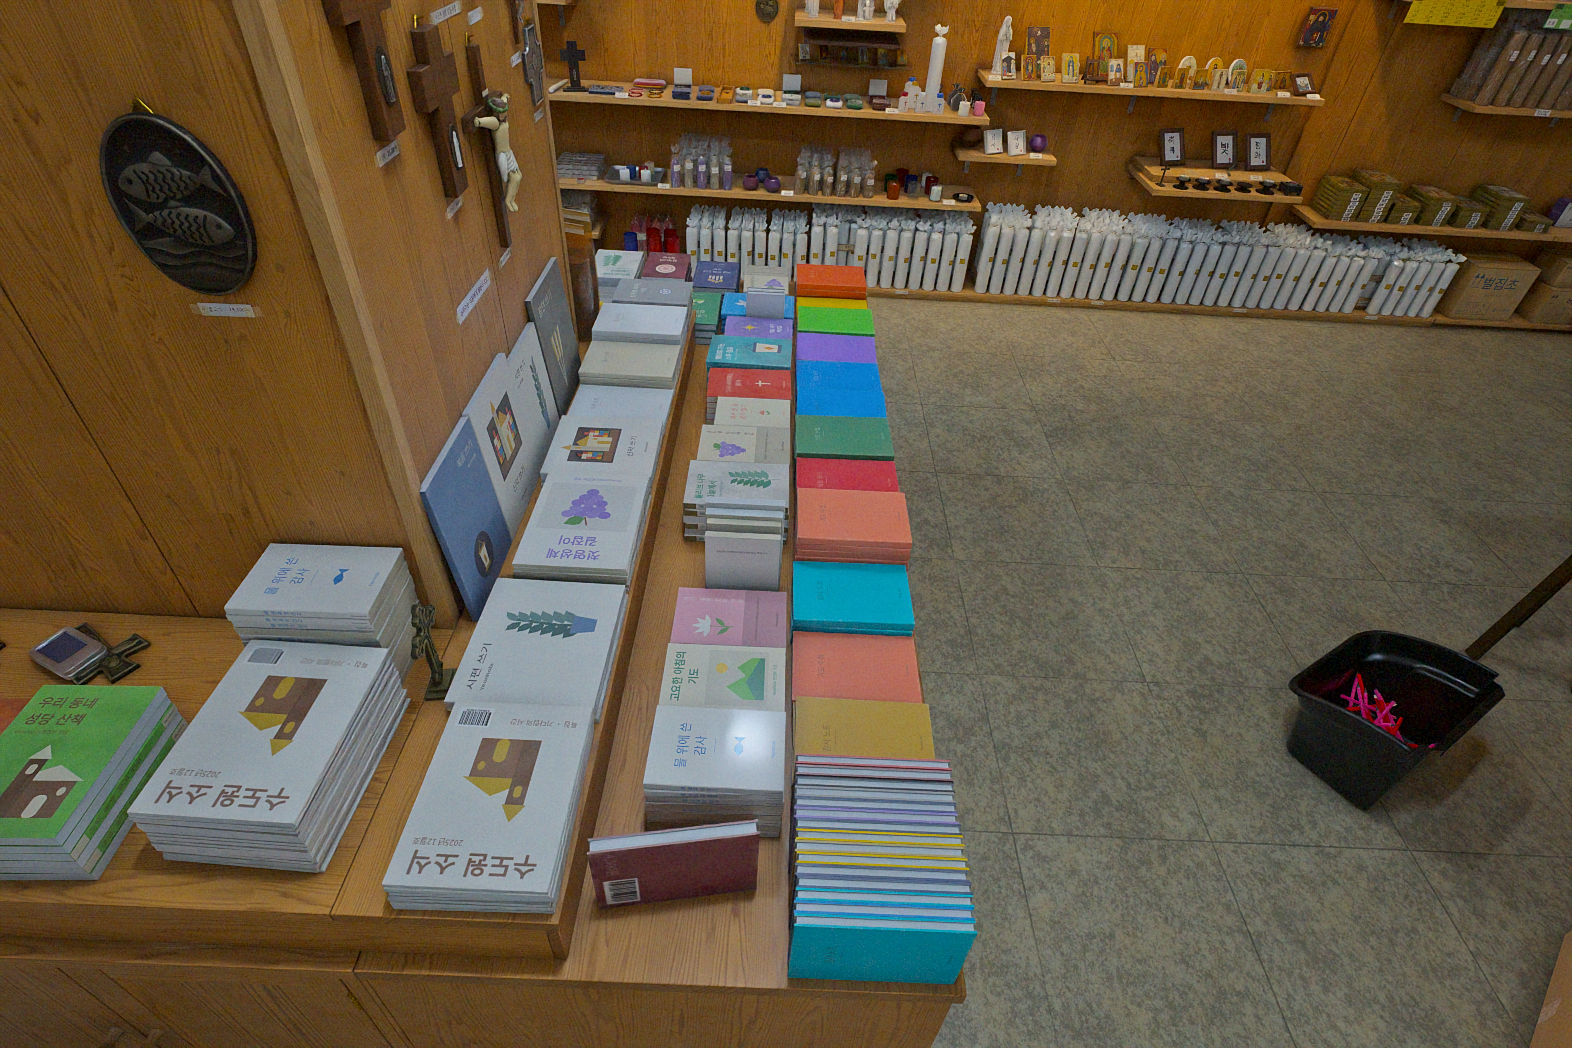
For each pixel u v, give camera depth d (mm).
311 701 1032
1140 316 3900
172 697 1161
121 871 970
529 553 1350
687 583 1546
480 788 1016
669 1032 1137
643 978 1010
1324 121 3625
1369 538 2677
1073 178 3822
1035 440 3029
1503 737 2079
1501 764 2015
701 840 997
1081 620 2326
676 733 1145
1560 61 3258
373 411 1023
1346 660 2051
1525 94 3341
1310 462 3005
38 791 938
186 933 994
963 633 2265
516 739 1072
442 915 949
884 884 969
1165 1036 1511
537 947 1000
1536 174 3751
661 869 1027
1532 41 3223
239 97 795
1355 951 1648
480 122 1228
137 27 758
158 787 932
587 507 1449
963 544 2555
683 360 1974
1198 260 3777
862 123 3687
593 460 1578
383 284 1005
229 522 1154
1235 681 2179
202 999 1118
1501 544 2687
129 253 900
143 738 1028
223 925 977
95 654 1183
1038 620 2317
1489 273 3802
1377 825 1869
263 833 923
